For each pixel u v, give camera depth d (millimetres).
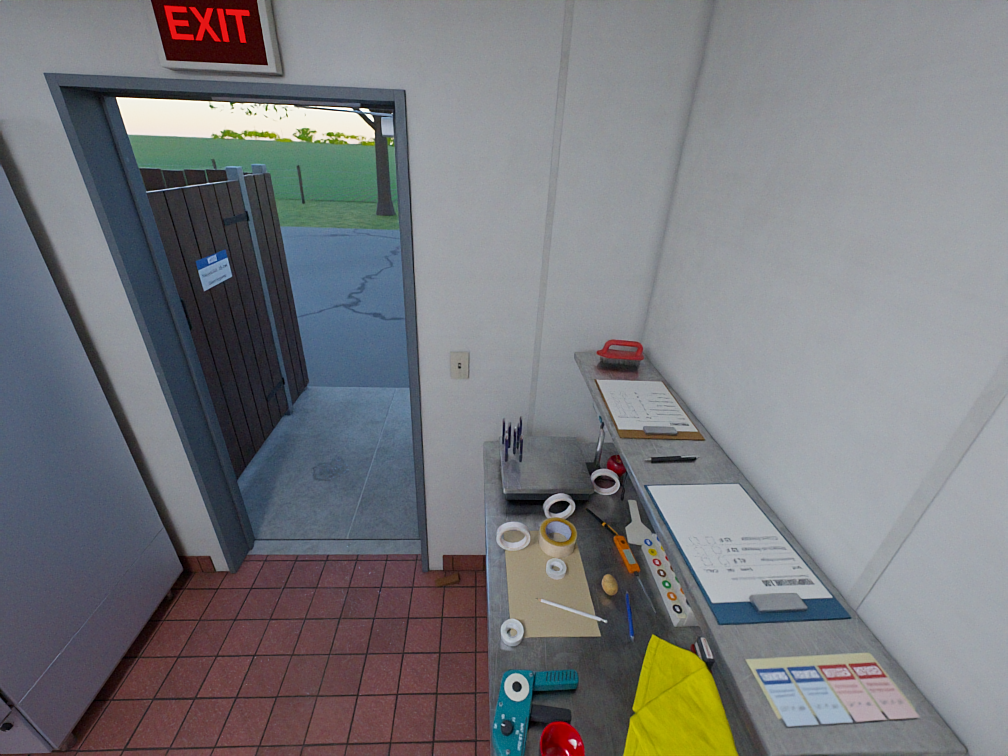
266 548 2305
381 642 1891
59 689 1433
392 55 1207
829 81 788
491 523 1383
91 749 1527
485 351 1648
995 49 536
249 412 2786
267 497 2629
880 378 680
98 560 1576
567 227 1443
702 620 694
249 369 2777
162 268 1598
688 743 876
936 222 601
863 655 648
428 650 1869
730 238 1084
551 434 1844
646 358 1567
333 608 2021
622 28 1197
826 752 541
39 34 1159
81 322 1538
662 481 979
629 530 1372
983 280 545
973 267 556
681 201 1344
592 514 1420
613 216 1432
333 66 1214
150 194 1905
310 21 1166
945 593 582
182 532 2037
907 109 644
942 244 593
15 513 1285
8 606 1270
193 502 1952
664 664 1015
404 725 1624
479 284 1524
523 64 1228
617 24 1192
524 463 1544
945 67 593
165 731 1581
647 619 1117
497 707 894
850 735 558
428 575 2194
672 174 1378
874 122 697
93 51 1180
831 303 775
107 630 1621
